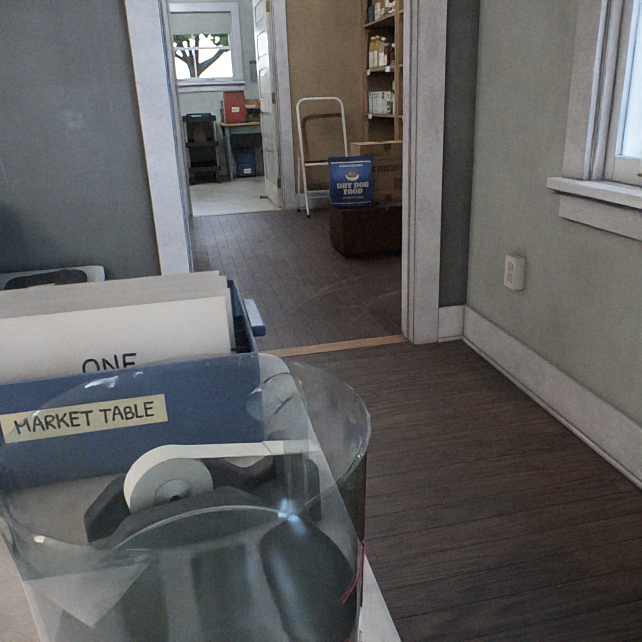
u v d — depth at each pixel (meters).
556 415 2.021
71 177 2.162
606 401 1.803
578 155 1.772
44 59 2.025
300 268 3.948
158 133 2.158
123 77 2.093
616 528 1.517
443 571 1.404
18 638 0.371
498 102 2.220
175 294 0.543
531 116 2.022
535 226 2.072
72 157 2.141
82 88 2.077
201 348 0.535
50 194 2.165
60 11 1.990
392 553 1.466
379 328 2.879
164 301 0.542
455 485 1.709
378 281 3.603
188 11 8.232
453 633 1.242
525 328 2.211
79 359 0.515
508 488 1.686
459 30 2.287
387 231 4.132
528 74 2.012
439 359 2.518
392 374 2.401
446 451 1.872
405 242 2.597
